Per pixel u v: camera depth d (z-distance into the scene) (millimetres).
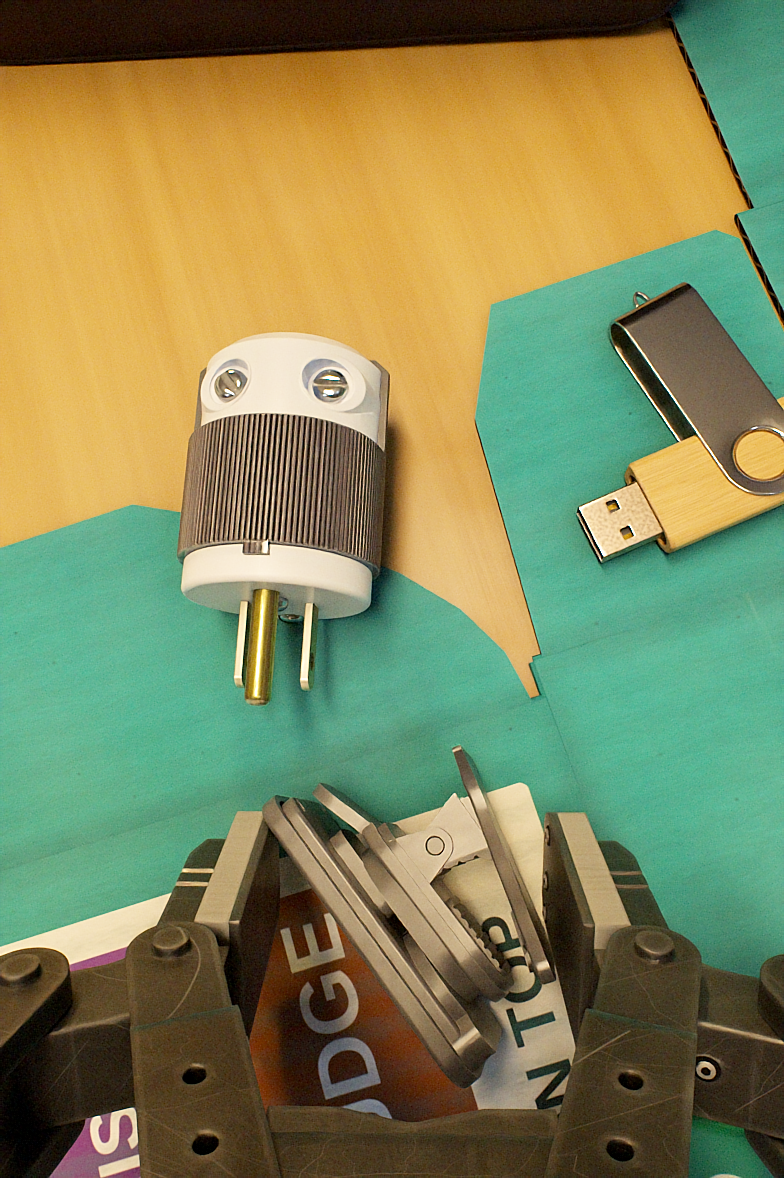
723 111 208
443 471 198
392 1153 90
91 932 181
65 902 182
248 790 184
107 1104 117
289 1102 170
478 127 217
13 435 211
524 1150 90
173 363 211
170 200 221
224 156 222
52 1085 114
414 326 207
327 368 171
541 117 215
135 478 205
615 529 180
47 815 187
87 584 197
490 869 176
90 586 197
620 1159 85
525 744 180
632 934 123
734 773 175
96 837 185
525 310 201
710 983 121
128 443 207
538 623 186
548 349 199
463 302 207
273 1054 172
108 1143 171
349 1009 172
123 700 191
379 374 178
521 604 190
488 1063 168
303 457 159
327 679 187
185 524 165
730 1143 143
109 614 195
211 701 189
